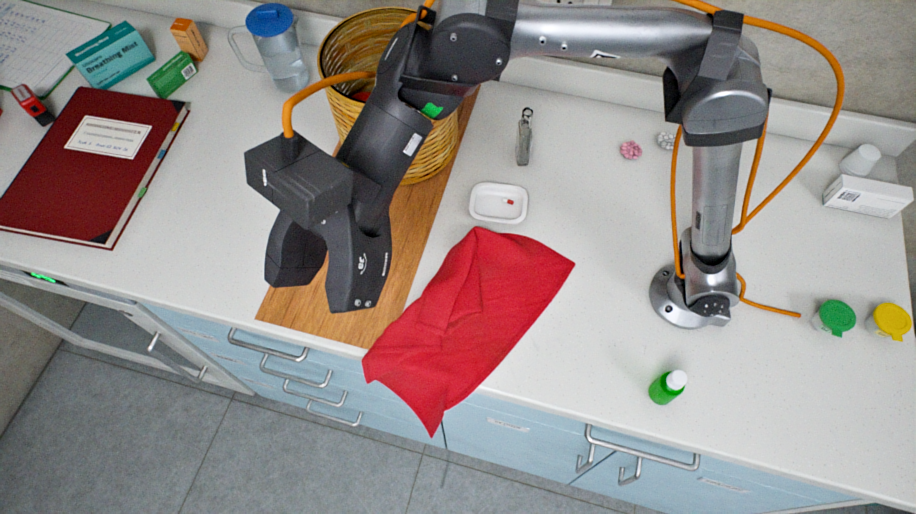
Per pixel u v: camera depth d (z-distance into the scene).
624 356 0.837
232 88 1.099
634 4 0.905
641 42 0.448
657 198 0.967
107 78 1.087
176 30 1.070
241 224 0.952
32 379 1.730
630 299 0.880
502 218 0.949
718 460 0.879
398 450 1.636
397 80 0.490
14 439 1.664
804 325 0.856
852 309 0.827
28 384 1.720
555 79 1.055
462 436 1.301
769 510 1.090
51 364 1.770
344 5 1.067
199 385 1.733
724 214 0.638
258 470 1.615
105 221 0.931
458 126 1.046
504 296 0.882
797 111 0.972
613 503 1.563
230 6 1.120
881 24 0.828
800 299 0.876
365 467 1.615
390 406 1.224
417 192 0.978
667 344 0.844
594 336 0.852
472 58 0.455
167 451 1.643
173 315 1.031
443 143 0.942
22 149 1.033
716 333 0.852
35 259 0.925
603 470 1.196
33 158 0.994
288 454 1.634
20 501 1.585
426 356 0.838
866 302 0.873
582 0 0.911
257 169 0.407
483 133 1.039
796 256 0.912
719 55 0.461
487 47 0.446
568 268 0.904
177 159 1.019
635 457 1.014
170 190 0.987
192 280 0.904
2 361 1.614
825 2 0.822
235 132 1.047
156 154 0.997
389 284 0.895
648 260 0.911
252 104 1.079
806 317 0.862
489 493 1.579
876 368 0.824
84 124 1.029
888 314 0.823
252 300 0.886
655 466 1.032
